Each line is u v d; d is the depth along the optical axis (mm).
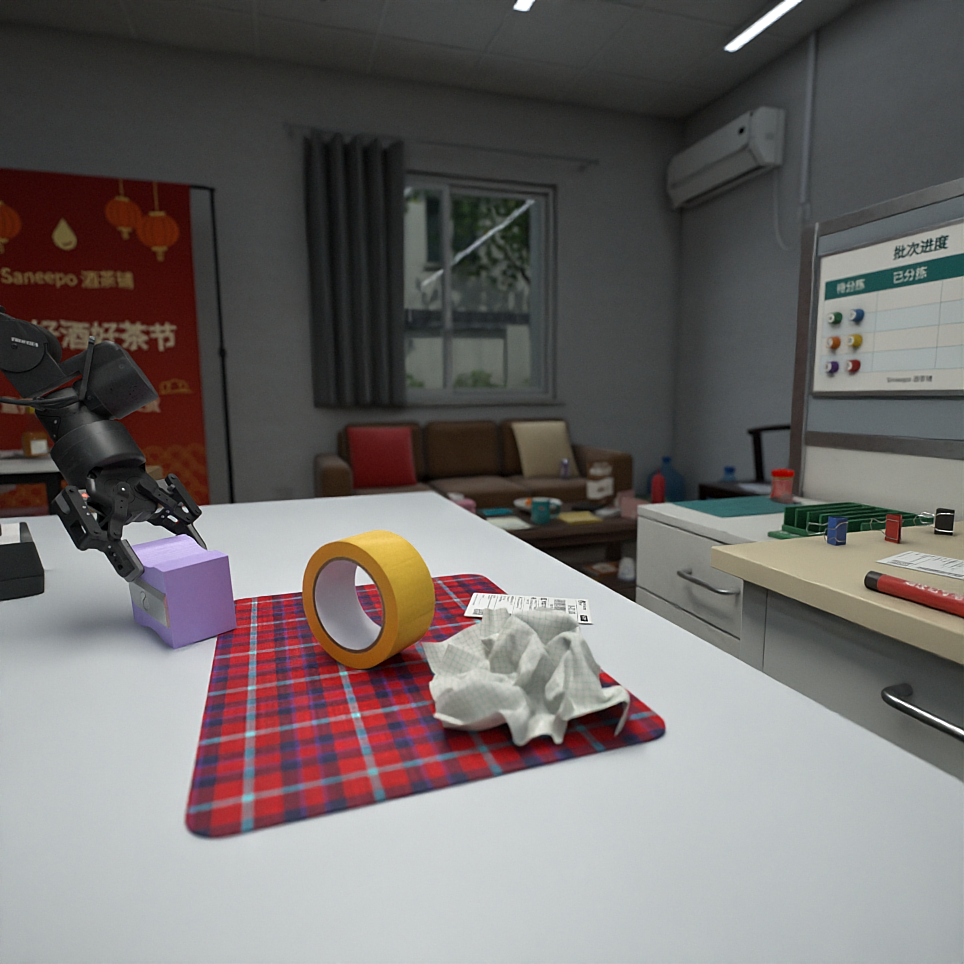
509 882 296
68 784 374
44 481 1877
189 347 3222
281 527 1106
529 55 3414
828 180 3187
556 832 329
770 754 398
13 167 3136
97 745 416
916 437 1150
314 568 535
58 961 257
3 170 2889
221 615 602
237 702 468
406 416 3920
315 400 3632
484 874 301
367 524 1123
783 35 3249
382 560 500
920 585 520
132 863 310
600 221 4157
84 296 3053
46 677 519
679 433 4484
